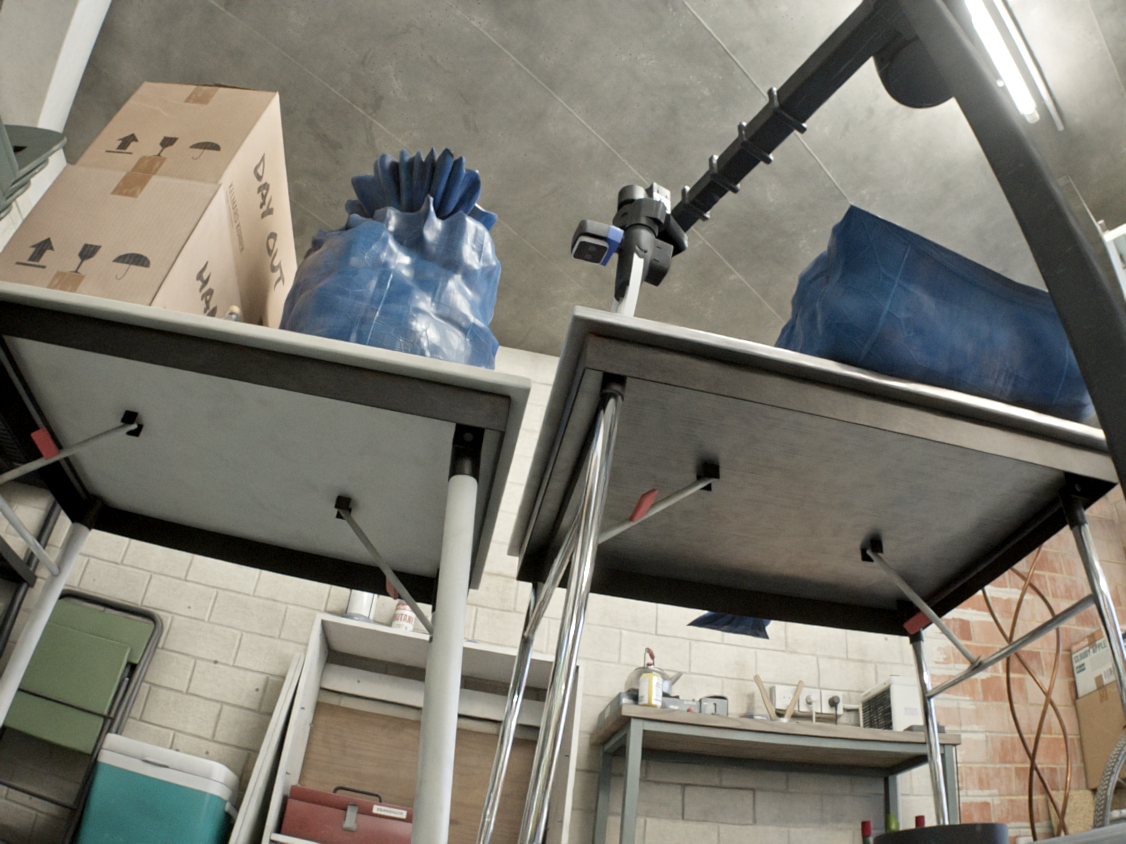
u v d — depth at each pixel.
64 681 2.042
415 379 0.907
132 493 1.262
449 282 1.163
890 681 2.331
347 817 1.888
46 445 0.968
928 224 2.429
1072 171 2.131
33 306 0.875
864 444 0.958
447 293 1.148
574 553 0.722
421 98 2.312
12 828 1.871
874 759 2.260
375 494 1.146
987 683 2.660
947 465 0.971
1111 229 2.271
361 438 1.028
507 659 2.235
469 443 0.922
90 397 1.031
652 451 1.026
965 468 0.972
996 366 0.870
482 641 2.504
